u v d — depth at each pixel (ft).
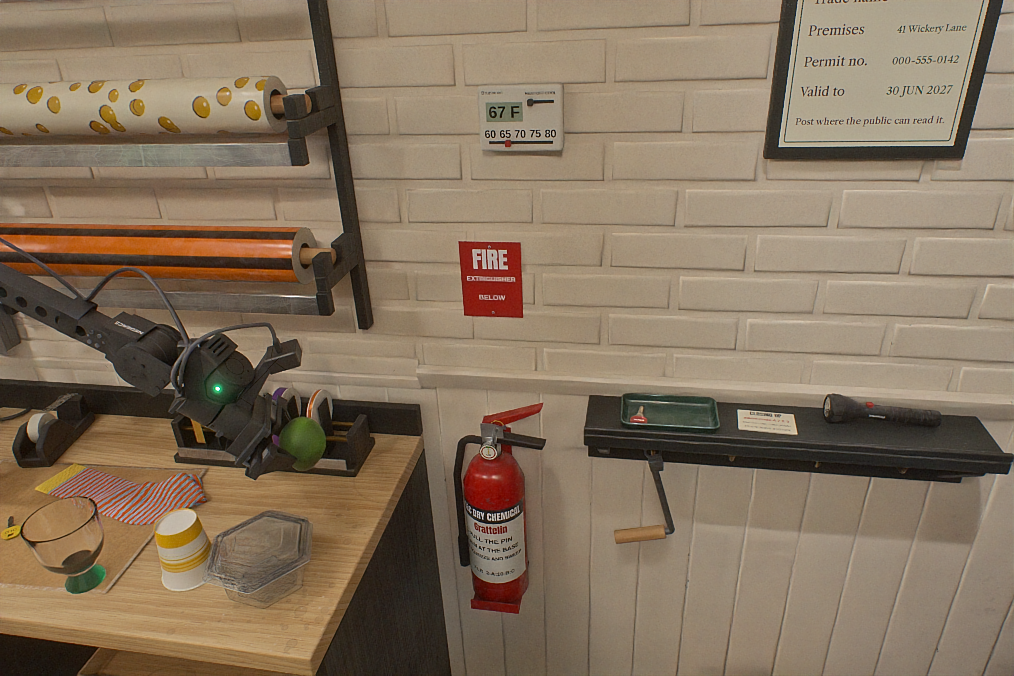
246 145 3.024
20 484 3.907
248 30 3.312
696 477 4.022
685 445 3.448
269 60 3.359
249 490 3.772
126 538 3.472
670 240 3.414
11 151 3.247
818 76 2.923
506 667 5.080
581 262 3.551
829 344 3.511
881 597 4.175
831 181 3.167
